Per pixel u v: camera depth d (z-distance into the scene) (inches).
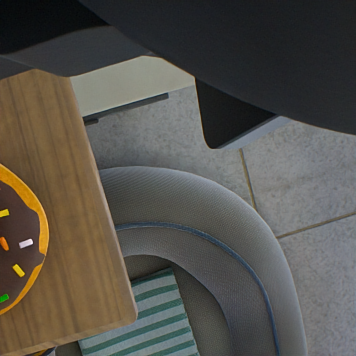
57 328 16.46
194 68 1.98
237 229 41.68
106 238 16.05
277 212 48.55
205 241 41.43
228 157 47.81
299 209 48.49
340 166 47.85
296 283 49.58
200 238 41.35
